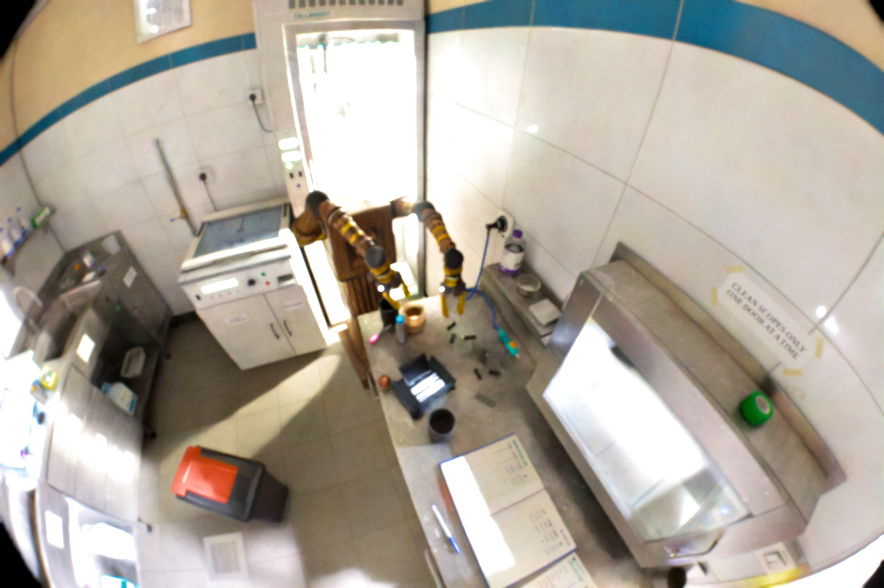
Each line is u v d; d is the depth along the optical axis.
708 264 0.446
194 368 1.818
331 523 1.260
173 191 1.482
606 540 0.628
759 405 0.338
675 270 0.514
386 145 1.965
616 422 0.813
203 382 1.749
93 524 0.635
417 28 1.176
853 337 0.216
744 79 0.288
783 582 0.233
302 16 0.951
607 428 0.799
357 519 1.292
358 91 1.649
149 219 1.516
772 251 0.333
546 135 0.750
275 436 1.565
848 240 0.212
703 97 0.364
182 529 1.044
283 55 1.030
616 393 0.888
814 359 0.281
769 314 0.352
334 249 1.241
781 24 0.187
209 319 1.453
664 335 0.459
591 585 0.541
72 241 1.231
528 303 0.894
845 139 0.176
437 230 1.023
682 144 0.431
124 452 1.018
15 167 0.594
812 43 0.158
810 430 0.276
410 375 0.928
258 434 1.556
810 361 0.288
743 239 0.376
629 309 0.504
